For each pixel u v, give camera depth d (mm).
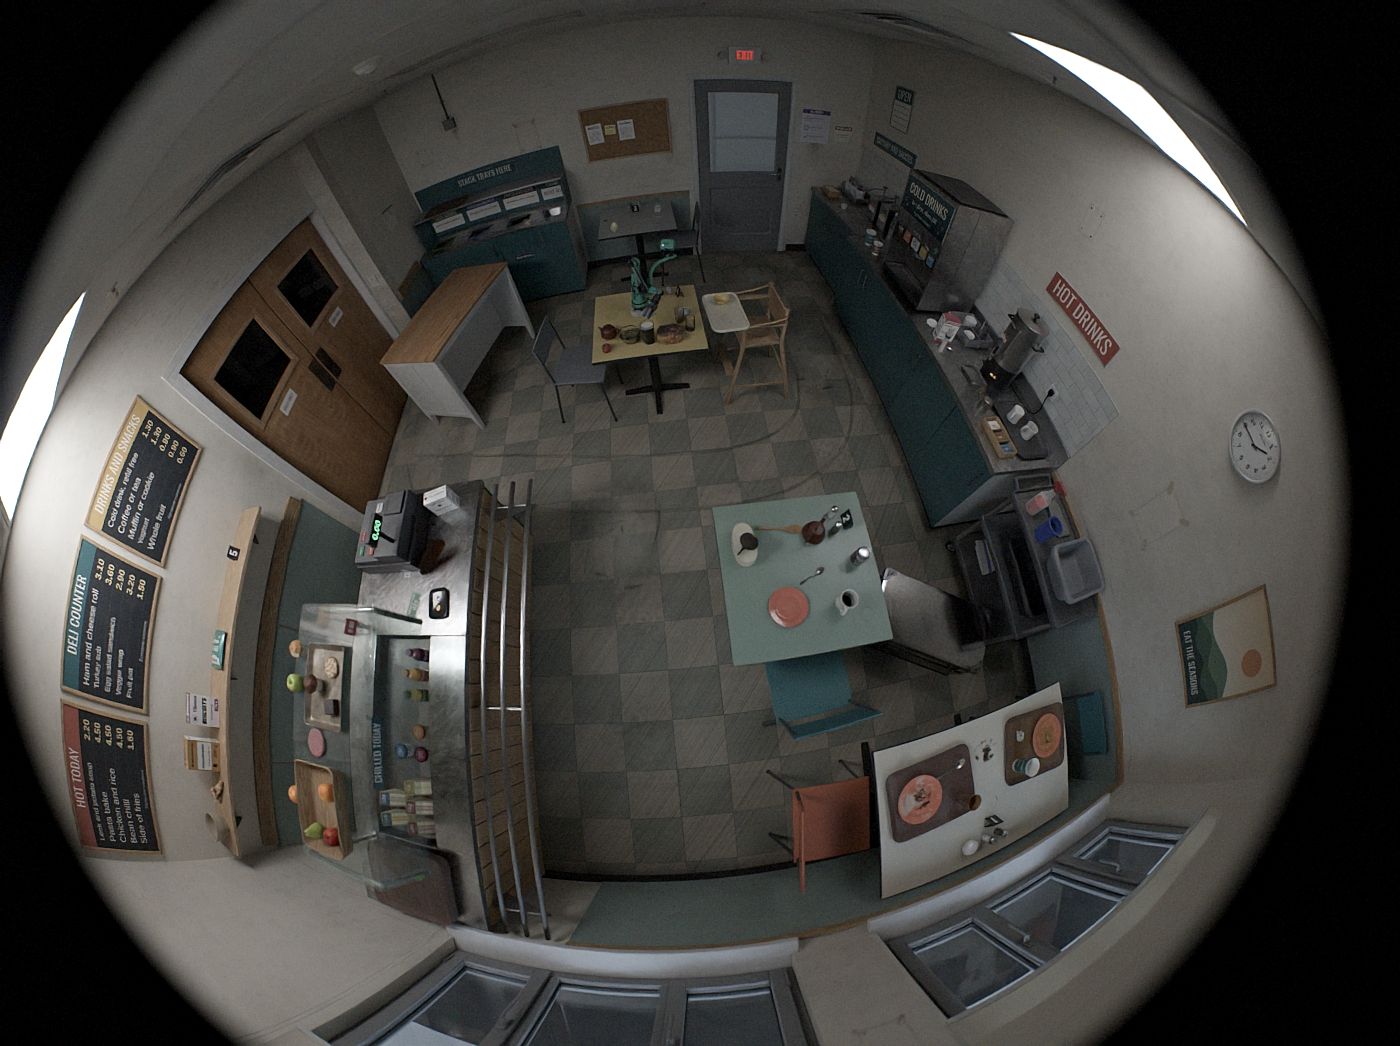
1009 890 775
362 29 226
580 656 2356
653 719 2166
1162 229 490
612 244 3869
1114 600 1247
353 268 2387
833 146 2775
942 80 1297
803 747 2015
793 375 3161
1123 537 1197
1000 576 1821
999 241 1581
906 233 2030
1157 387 856
